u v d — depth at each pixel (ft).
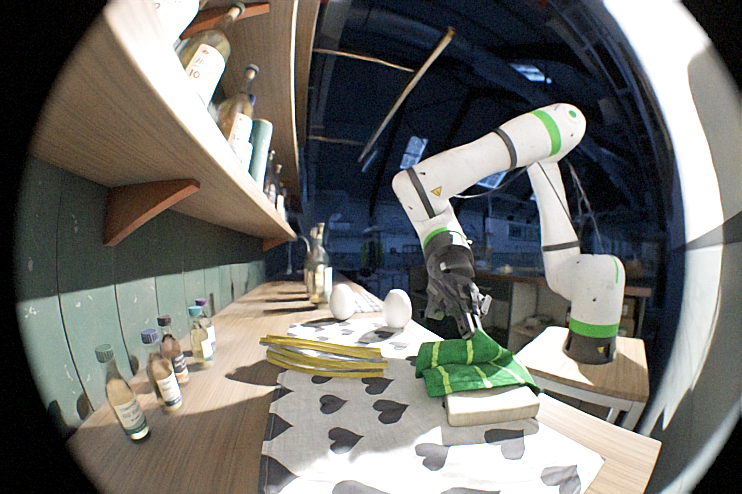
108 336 0.338
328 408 0.690
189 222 1.190
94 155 0.167
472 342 0.898
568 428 0.441
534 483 0.279
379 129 5.656
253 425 0.511
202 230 1.419
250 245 3.001
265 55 1.013
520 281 4.458
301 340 1.017
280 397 0.708
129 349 0.459
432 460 0.447
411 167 1.454
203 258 1.456
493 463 0.396
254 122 1.653
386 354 1.219
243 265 2.640
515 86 11.382
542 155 1.285
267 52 0.989
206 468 0.253
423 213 1.519
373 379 0.938
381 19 7.113
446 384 0.727
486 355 0.877
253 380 0.792
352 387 0.857
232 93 1.322
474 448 0.475
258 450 0.406
